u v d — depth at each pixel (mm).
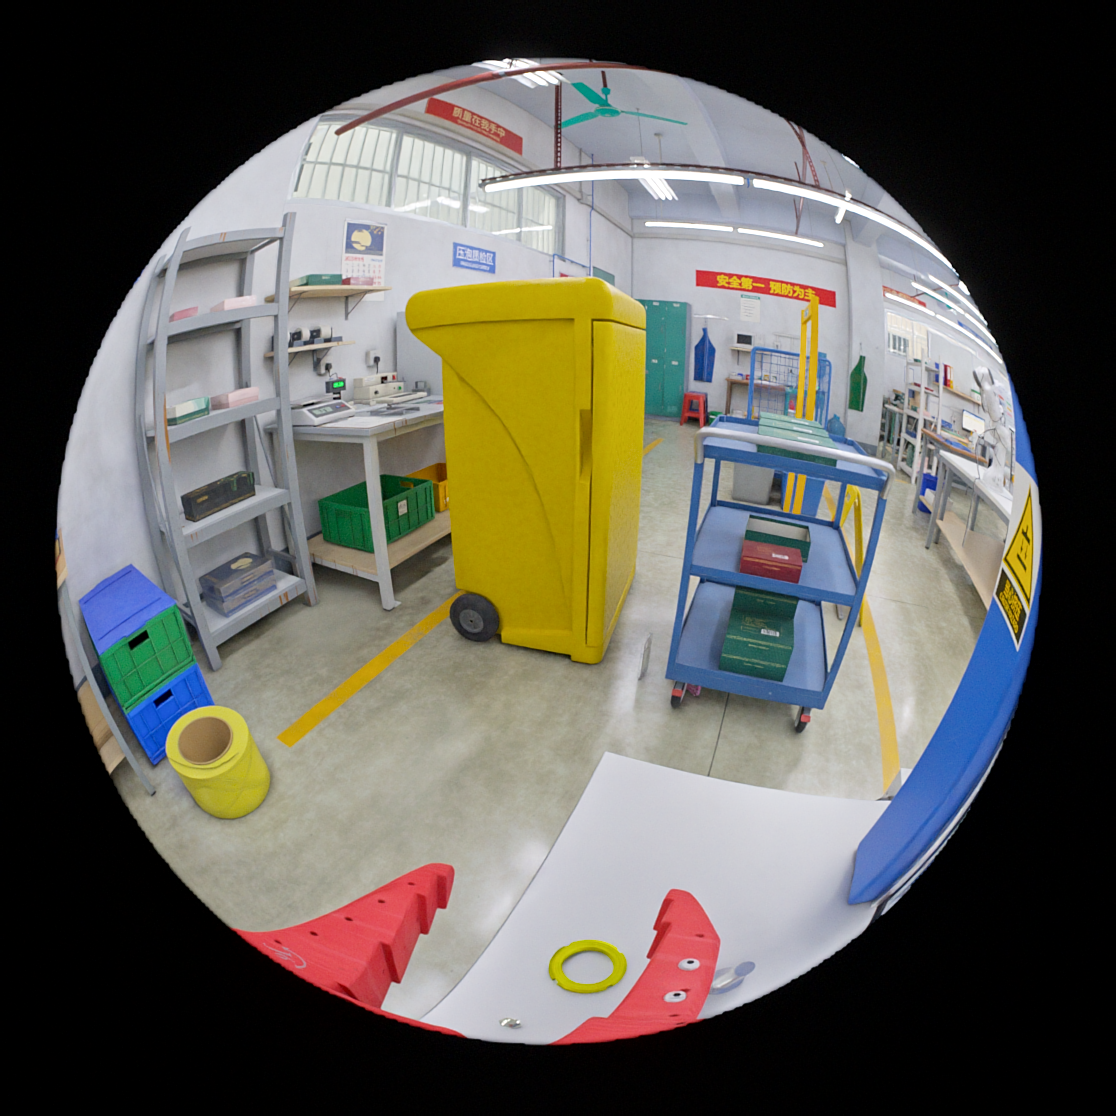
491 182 2776
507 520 1699
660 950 61
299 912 768
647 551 2726
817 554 1478
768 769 1275
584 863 330
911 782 245
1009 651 149
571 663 1803
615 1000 202
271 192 1479
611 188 5355
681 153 4018
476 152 2824
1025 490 141
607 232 5516
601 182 5015
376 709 1527
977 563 2051
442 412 2139
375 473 1866
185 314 1241
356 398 2466
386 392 2532
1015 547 161
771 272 5807
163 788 975
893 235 4132
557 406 1474
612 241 5737
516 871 1002
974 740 164
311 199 1794
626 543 2026
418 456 3220
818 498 3264
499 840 1090
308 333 2025
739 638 1413
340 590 2260
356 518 2179
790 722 1455
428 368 2664
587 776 1303
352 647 1842
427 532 2461
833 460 1096
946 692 1435
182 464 1632
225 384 1749
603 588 1660
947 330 6137
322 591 2244
